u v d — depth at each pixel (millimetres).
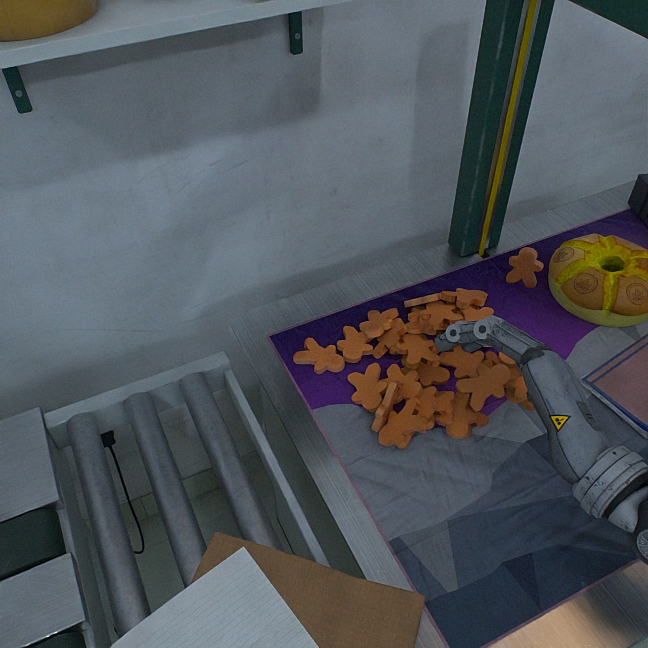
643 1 708
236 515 878
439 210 1439
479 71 1002
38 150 959
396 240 1441
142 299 1230
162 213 1125
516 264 1146
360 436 952
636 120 1540
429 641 755
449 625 765
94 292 1170
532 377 781
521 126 1072
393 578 807
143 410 992
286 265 1340
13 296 1102
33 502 888
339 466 918
